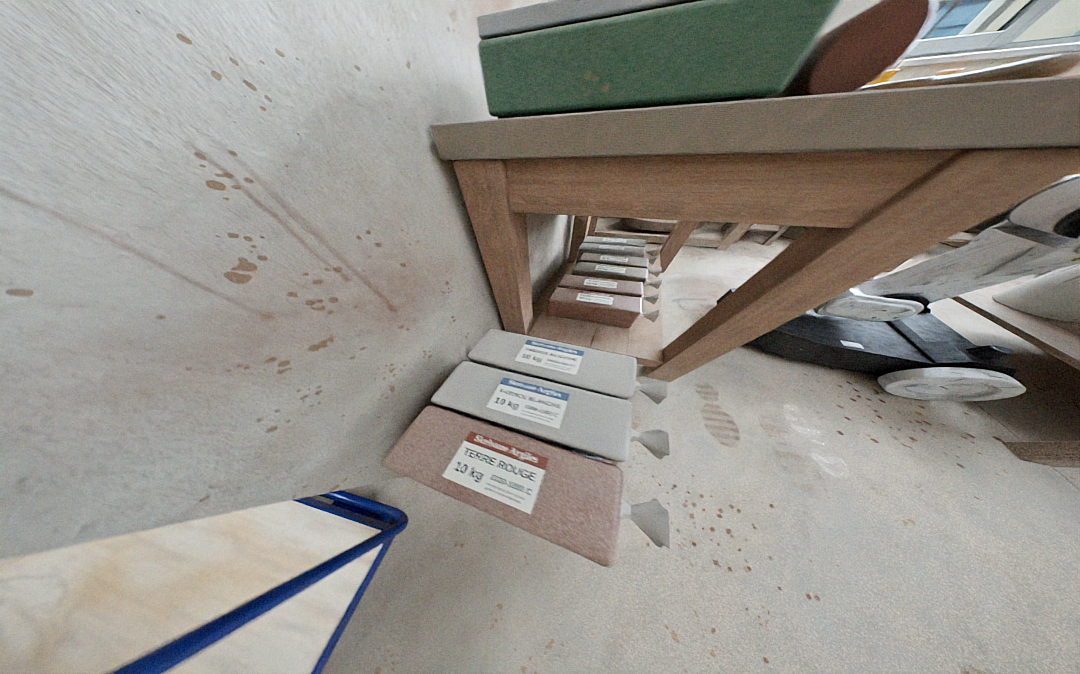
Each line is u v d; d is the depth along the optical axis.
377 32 0.219
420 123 0.289
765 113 0.197
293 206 0.206
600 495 0.256
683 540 0.467
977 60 1.134
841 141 0.198
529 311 0.711
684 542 0.465
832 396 0.705
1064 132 0.164
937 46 1.208
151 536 0.352
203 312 0.178
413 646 0.380
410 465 0.287
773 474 0.551
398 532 0.351
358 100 0.223
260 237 0.193
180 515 0.205
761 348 0.818
